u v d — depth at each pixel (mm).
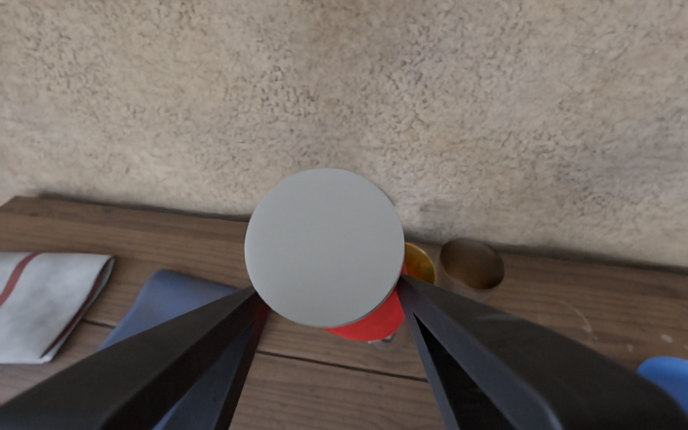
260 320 104
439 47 300
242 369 89
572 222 449
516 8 268
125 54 359
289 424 321
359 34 303
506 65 302
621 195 404
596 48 279
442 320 76
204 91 378
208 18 314
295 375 356
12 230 528
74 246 501
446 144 377
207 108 395
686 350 375
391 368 361
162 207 584
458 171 422
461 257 416
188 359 62
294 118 385
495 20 276
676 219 415
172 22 323
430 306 83
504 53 295
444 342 75
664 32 263
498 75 310
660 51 273
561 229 465
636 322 402
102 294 435
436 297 86
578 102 316
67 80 398
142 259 481
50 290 415
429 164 423
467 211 471
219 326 75
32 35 361
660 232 433
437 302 82
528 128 344
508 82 313
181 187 530
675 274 456
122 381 51
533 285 443
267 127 401
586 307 418
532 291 436
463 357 66
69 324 396
